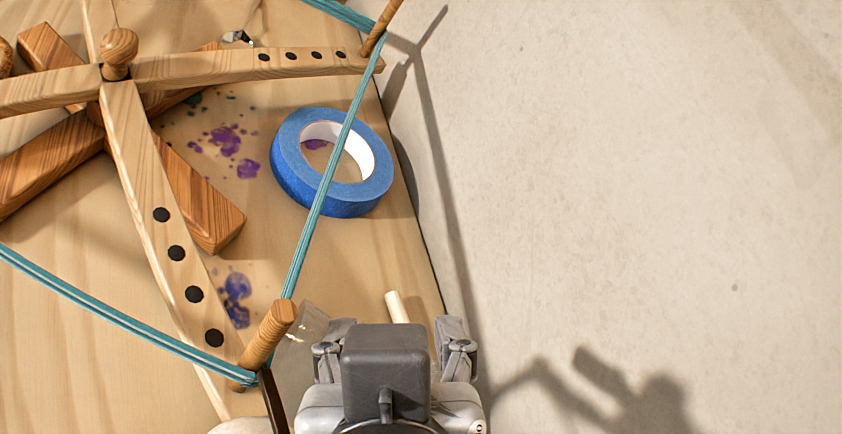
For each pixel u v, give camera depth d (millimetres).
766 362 239
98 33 363
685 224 295
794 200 233
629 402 317
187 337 280
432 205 522
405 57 587
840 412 192
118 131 327
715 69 277
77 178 359
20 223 310
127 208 373
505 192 436
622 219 337
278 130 478
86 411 274
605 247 348
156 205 315
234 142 470
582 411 349
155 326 336
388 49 623
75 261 325
